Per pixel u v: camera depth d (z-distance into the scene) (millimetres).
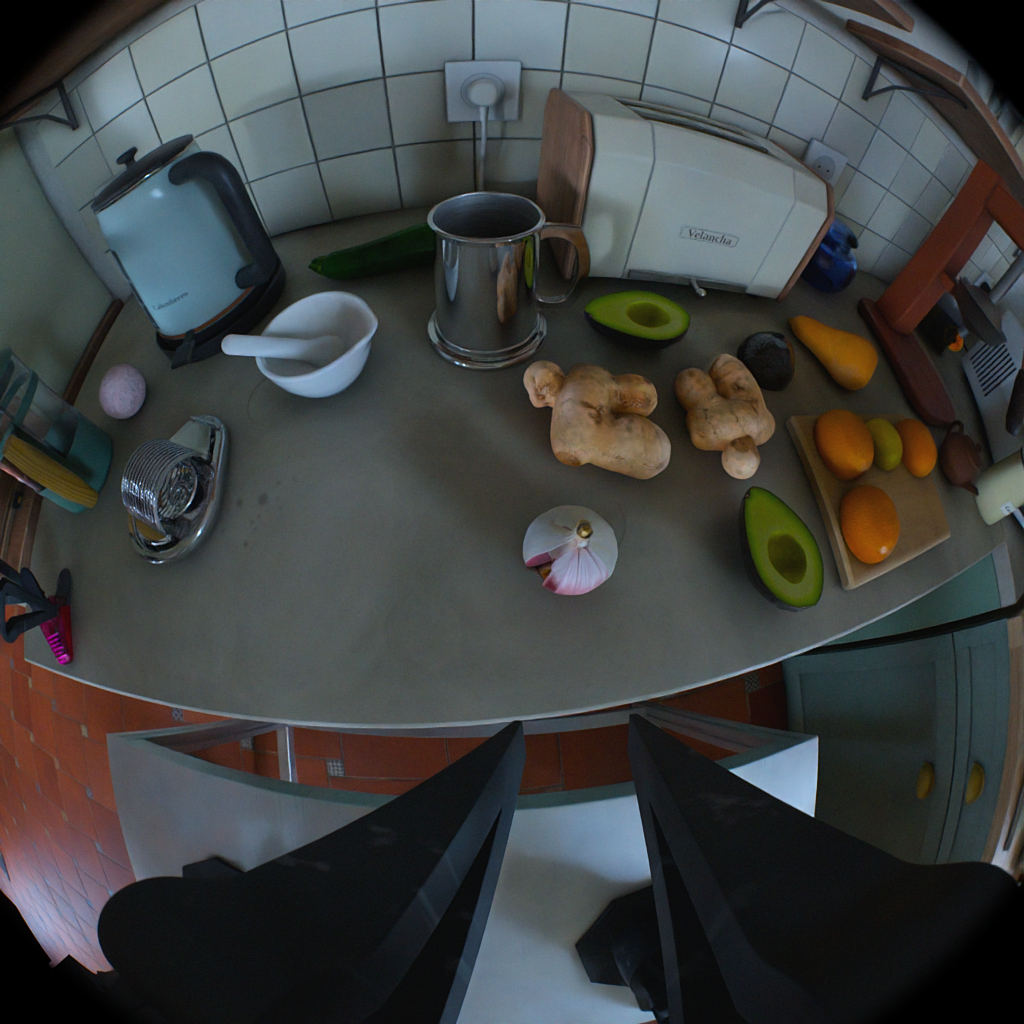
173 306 268
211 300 290
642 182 251
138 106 144
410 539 270
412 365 326
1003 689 231
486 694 234
